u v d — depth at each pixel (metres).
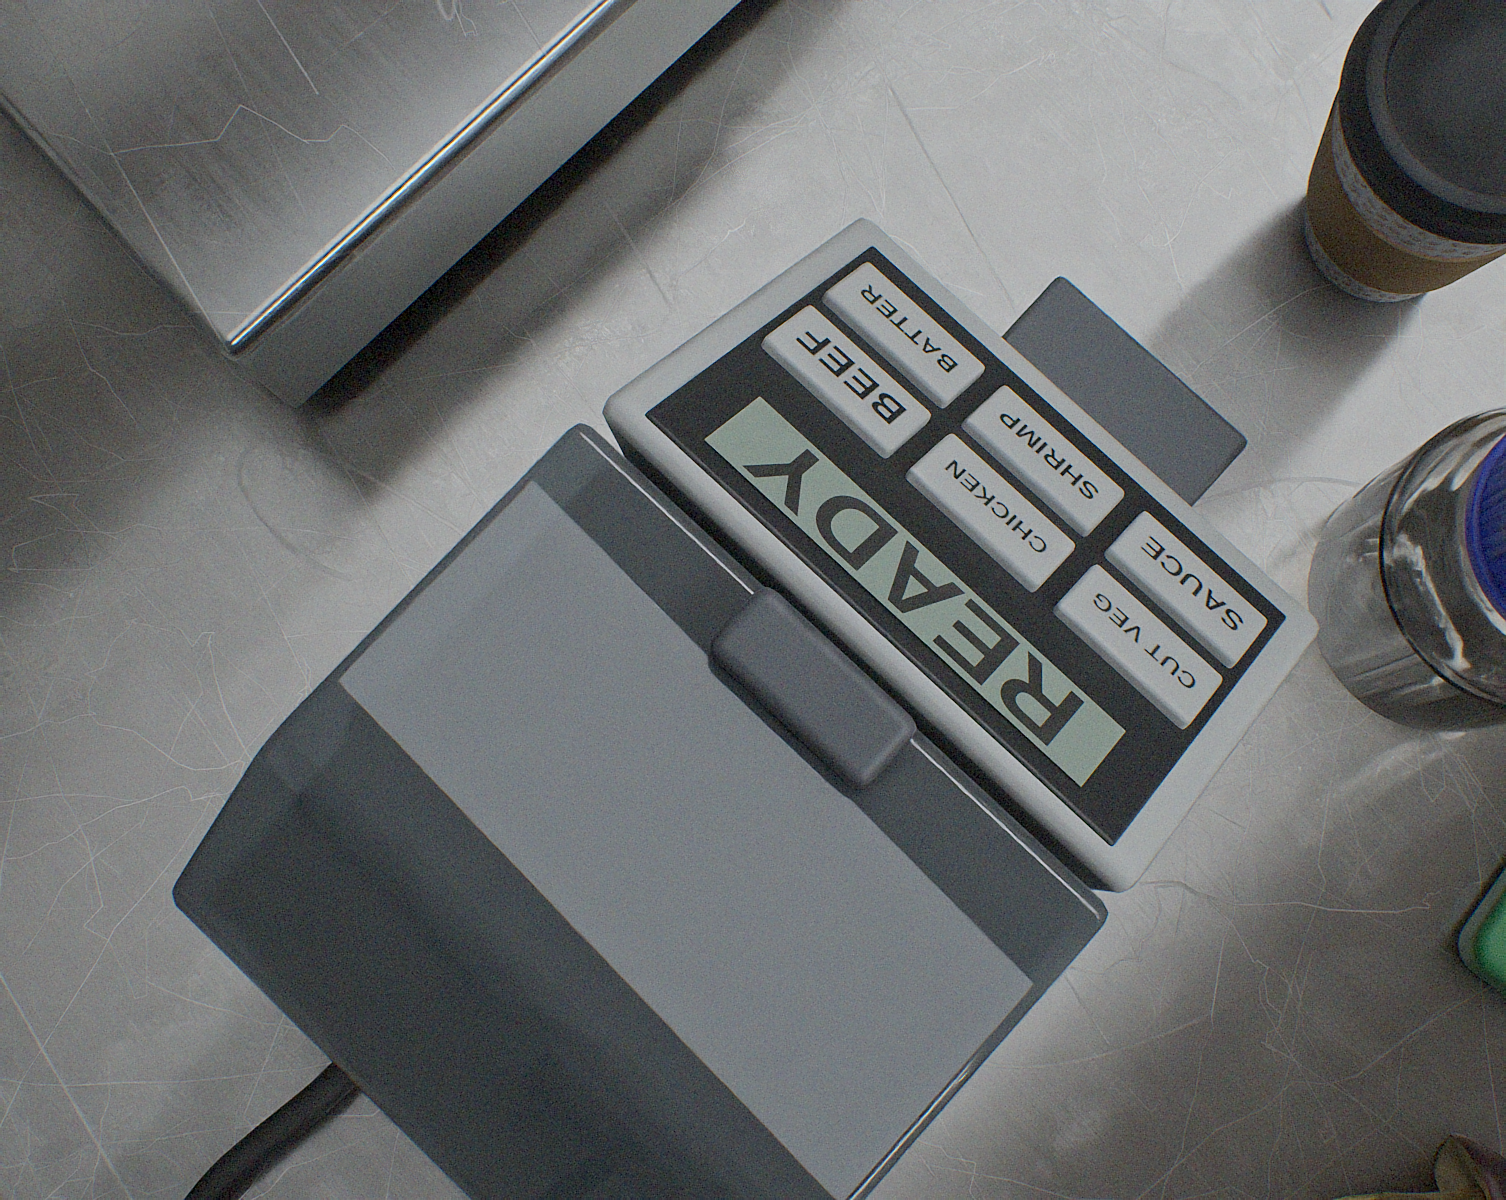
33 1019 0.549
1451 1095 0.535
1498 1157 0.507
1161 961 0.541
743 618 0.392
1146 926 0.543
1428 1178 0.532
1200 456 0.507
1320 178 0.511
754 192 0.571
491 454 0.564
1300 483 0.556
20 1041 0.549
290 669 0.559
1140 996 0.540
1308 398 0.559
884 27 0.576
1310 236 0.552
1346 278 0.546
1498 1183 0.500
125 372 0.571
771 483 0.418
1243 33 0.572
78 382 0.571
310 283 0.481
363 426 0.567
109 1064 0.547
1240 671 0.445
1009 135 0.571
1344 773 0.546
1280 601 0.464
